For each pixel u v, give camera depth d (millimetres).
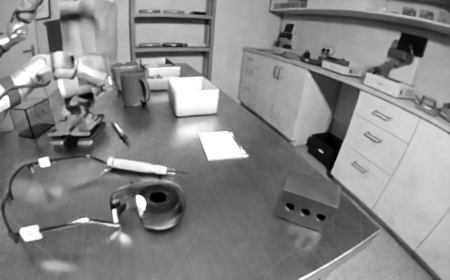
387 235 1258
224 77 3089
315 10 1987
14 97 292
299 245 239
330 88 2089
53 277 160
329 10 1794
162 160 371
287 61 2090
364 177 1427
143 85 587
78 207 251
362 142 1419
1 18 1378
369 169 1379
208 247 230
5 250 162
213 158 389
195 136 460
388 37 1512
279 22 2925
